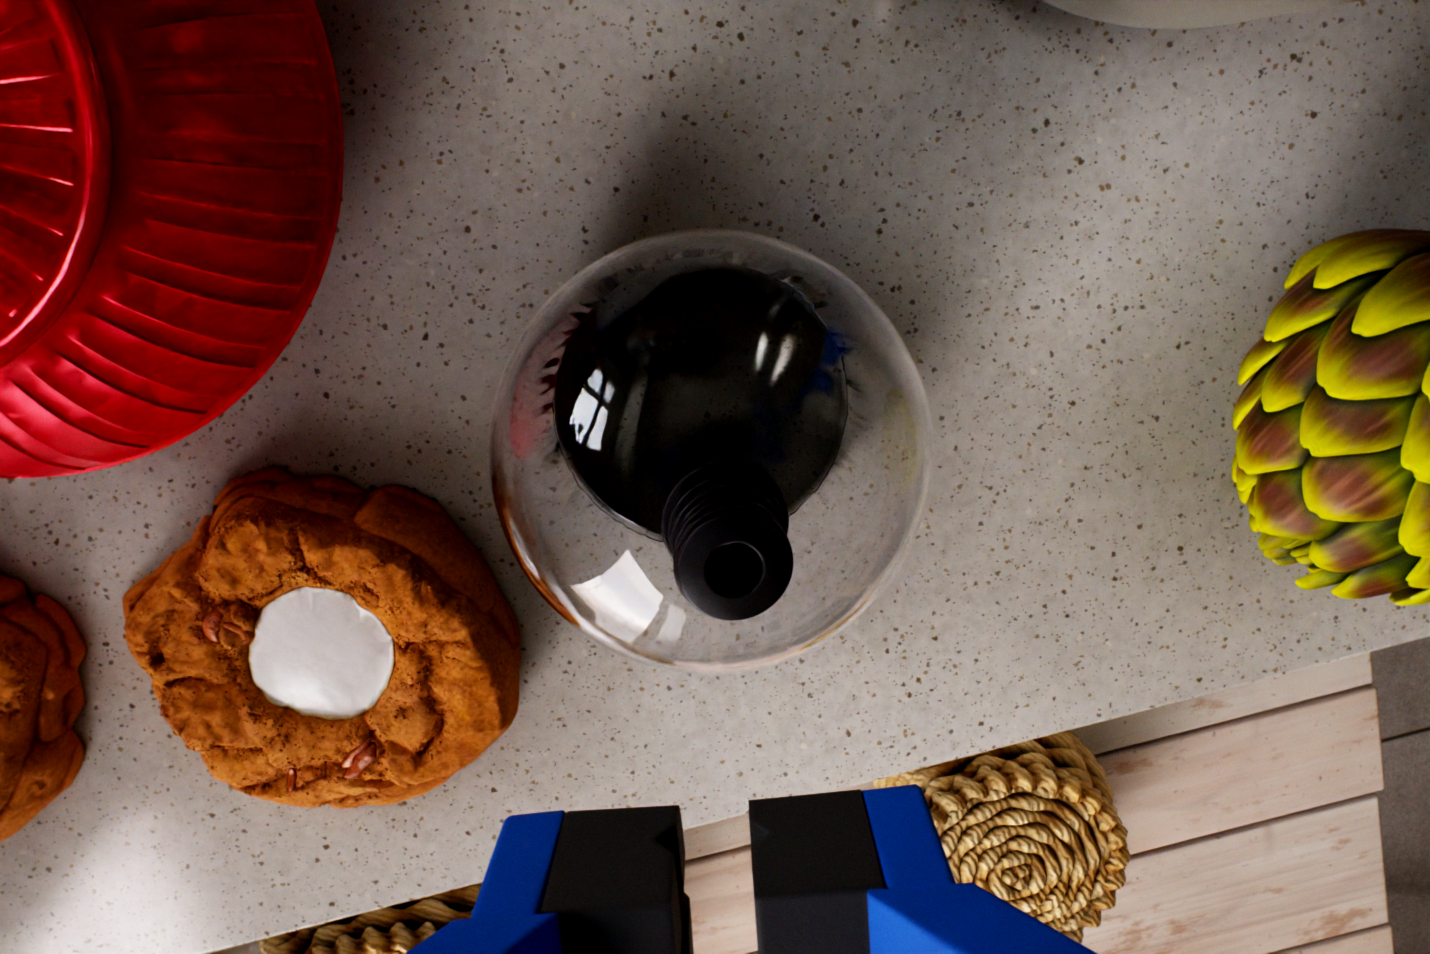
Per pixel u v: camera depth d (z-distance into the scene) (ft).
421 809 1.157
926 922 0.254
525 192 0.989
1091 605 1.136
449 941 0.261
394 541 1.015
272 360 0.897
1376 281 0.875
